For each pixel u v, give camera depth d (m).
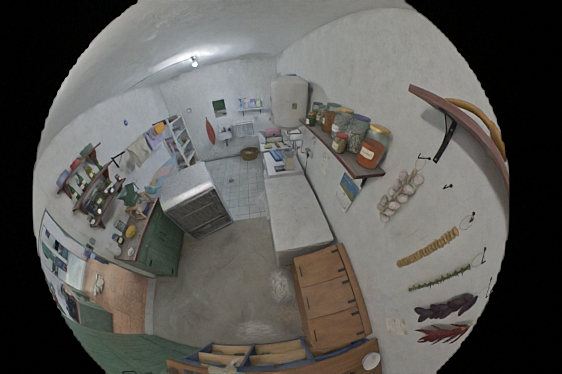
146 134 1.515
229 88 2.244
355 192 0.800
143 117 1.521
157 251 1.321
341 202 0.995
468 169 0.125
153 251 1.250
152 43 0.299
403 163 0.420
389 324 0.418
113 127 0.936
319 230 1.137
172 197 1.350
